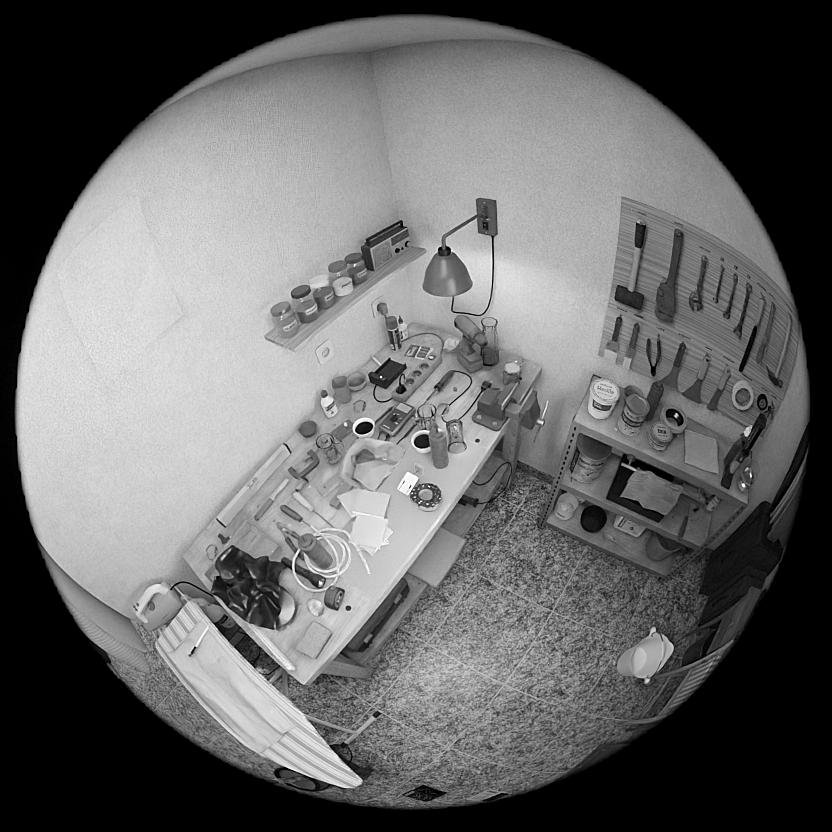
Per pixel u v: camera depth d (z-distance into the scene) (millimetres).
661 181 740
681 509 1374
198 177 737
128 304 741
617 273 1070
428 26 449
